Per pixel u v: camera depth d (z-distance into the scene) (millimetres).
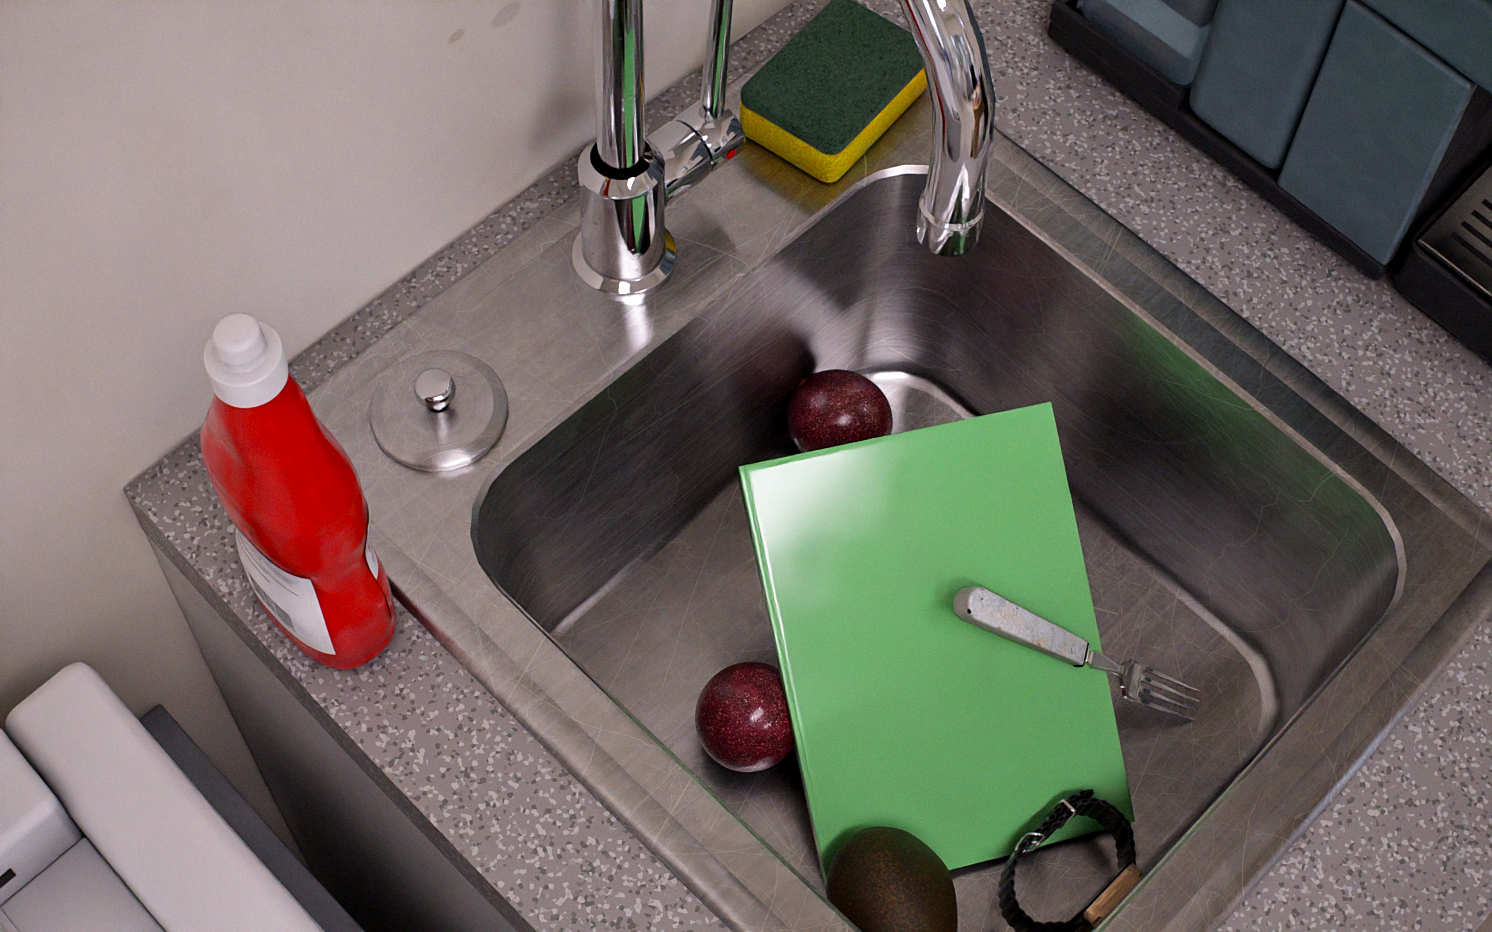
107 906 809
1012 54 1093
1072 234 1026
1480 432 978
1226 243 1031
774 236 1017
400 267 994
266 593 855
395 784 860
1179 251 1027
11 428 837
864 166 1043
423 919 1094
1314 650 1036
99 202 787
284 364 728
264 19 790
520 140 999
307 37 819
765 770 1053
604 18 839
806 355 1117
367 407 955
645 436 1033
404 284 996
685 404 1044
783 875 844
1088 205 1035
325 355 973
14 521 882
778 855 852
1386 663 907
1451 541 942
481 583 910
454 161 967
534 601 1051
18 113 716
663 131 966
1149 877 851
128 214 806
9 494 866
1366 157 961
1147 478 1081
